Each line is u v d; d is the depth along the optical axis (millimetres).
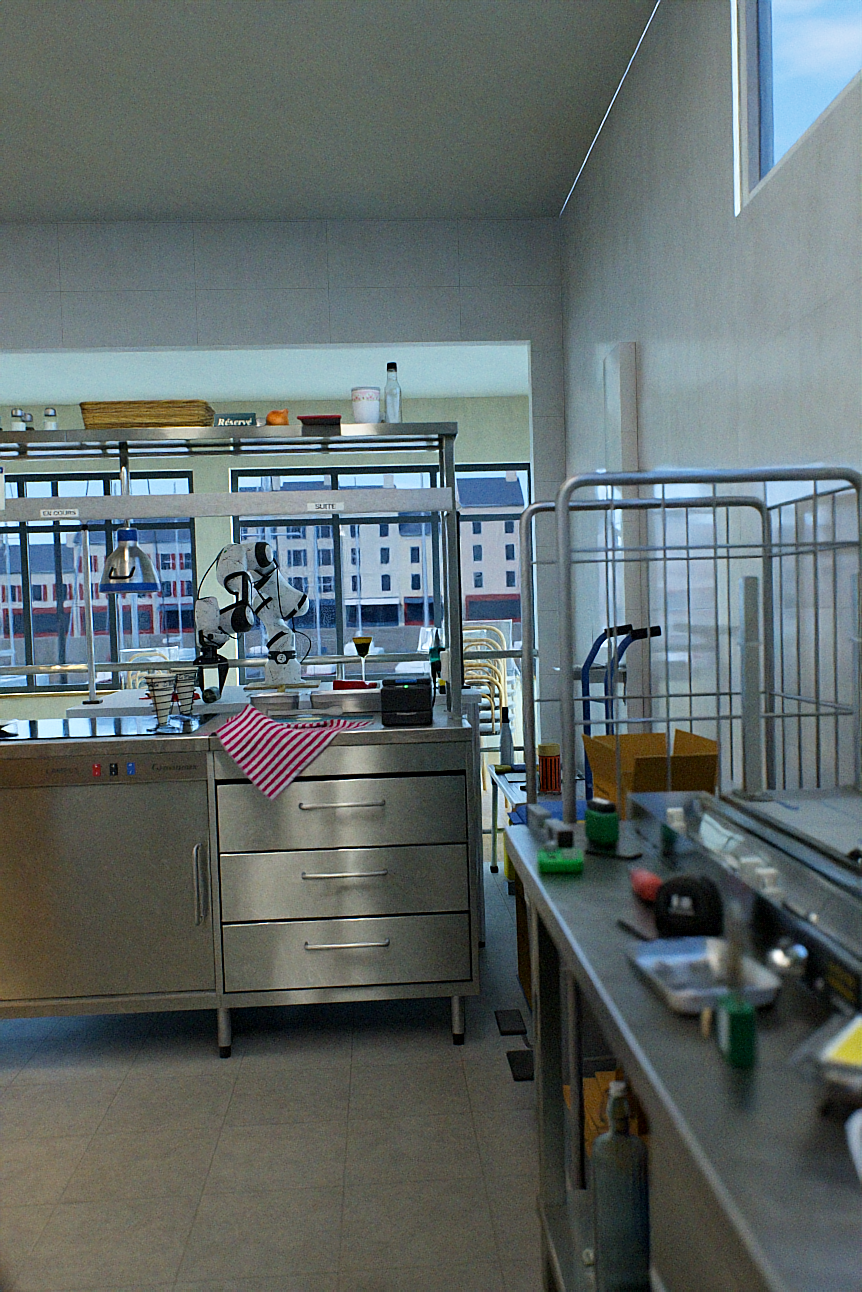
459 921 2965
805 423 2235
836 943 1123
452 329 4964
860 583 1765
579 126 4039
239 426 3041
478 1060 2919
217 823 2930
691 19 2906
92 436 3017
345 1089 2766
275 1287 1962
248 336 4910
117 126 3923
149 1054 3026
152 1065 2951
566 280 4845
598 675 3715
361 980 2956
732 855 1493
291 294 4913
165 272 4875
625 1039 940
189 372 7906
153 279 4873
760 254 2457
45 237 4836
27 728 3213
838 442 2080
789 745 2382
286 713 3351
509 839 1763
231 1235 2130
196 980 2953
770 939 1113
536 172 4455
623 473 1862
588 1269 1629
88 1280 1999
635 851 1619
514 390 8928
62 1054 3045
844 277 2030
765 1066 860
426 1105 2663
